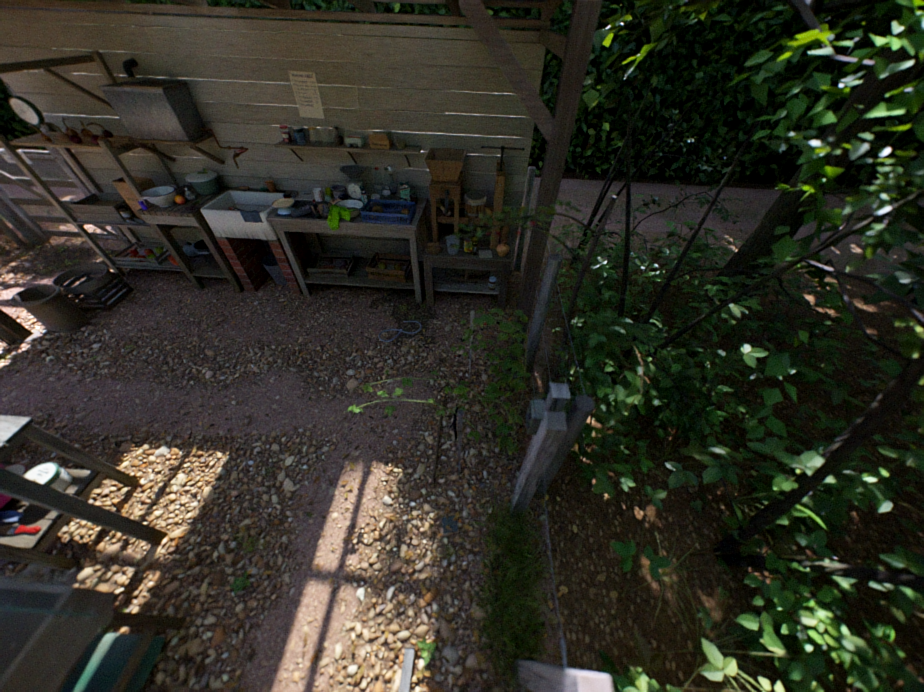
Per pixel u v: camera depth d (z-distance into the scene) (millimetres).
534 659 1540
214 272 3297
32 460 2138
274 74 2517
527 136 2711
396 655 1540
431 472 2157
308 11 2262
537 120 1442
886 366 1950
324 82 2533
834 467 1020
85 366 2677
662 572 1677
